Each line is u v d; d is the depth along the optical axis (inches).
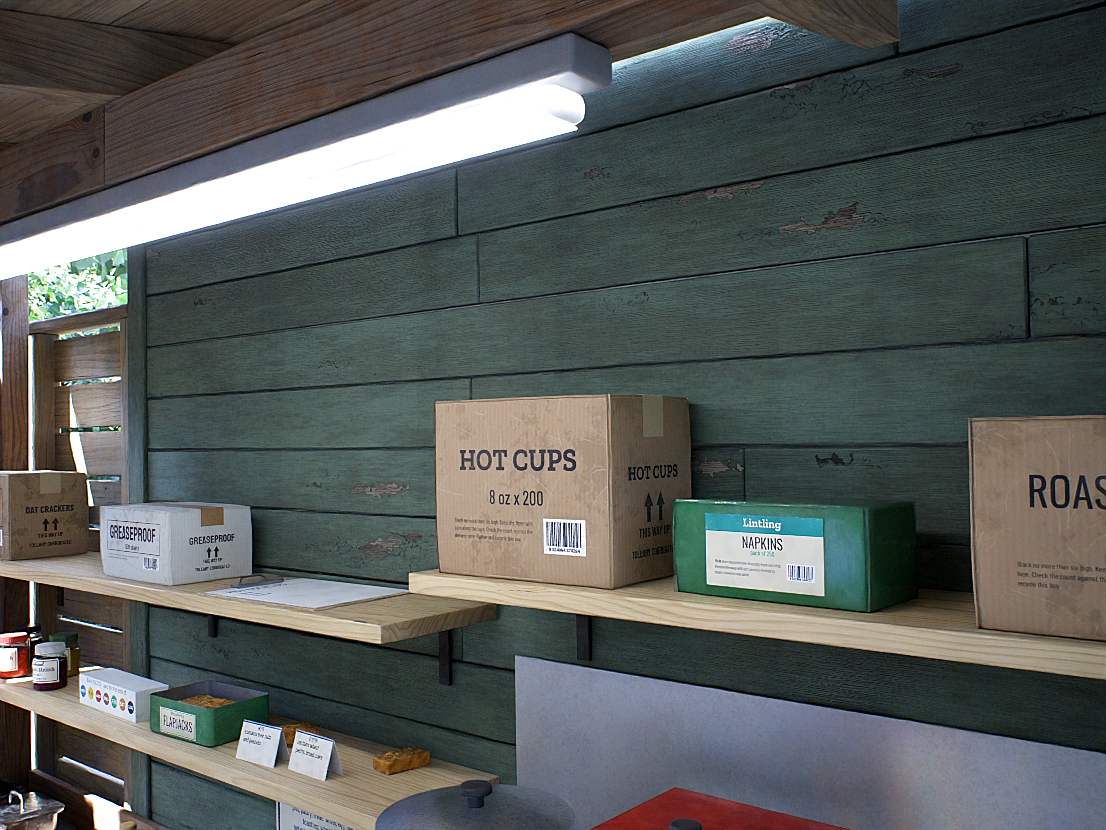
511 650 65.21
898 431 49.33
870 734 49.62
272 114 36.15
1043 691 45.05
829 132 51.69
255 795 83.02
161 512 76.14
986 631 37.67
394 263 72.58
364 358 74.57
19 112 55.63
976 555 38.16
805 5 40.97
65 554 96.70
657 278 58.31
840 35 46.44
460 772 66.11
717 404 55.74
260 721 75.34
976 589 38.22
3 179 50.52
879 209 49.94
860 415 50.55
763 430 53.95
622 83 59.96
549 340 63.35
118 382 101.67
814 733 51.48
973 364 47.10
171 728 74.63
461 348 68.23
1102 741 43.54
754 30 54.44
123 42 43.42
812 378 52.20
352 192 75.92
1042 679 45.08
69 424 108.32
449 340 68.96
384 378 73.15
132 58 43.72
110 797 102.31
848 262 50.97
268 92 36.32
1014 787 45.37
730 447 56.04
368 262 74.38
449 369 68.95
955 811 47.00
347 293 75.89
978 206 46.95
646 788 57.97
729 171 55.36
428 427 70.24
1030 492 36.94
